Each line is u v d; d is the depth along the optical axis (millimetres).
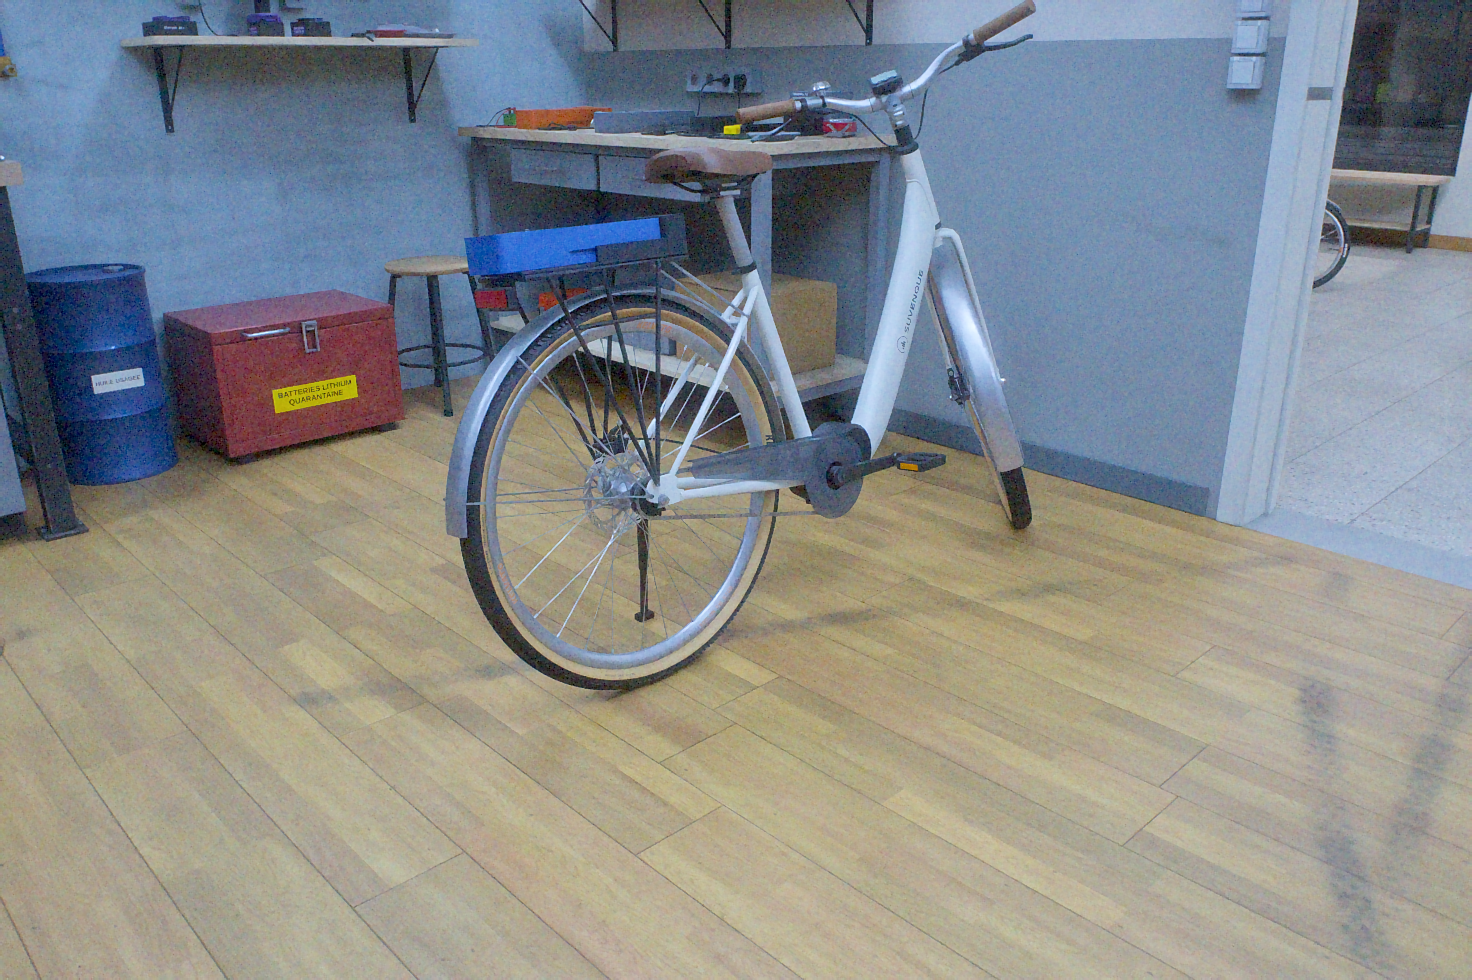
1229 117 2627
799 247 3713
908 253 2487
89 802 1777
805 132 3251
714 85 3745
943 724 1987
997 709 2033
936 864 1635
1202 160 2697
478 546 1825
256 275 3639
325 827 1719
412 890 1586
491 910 1548
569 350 1920
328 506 2999
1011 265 3149
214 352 3179
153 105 3308
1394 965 1438
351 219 3810
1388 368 4352
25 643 2277
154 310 3452
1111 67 2805
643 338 3710
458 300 4166
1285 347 2747
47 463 2749
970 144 3152
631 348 3734
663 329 2052
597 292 1933
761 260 3064
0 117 3054
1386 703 2041
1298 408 3835
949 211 3256
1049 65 2923
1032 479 3176
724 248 3971
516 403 1856
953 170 3213
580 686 2007
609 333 1975
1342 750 1900
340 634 2314
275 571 2609
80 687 2113
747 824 1725
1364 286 6020
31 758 1891
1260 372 2706
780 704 2053
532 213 4291
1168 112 2729
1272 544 2733
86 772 1854
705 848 1672
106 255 3321
